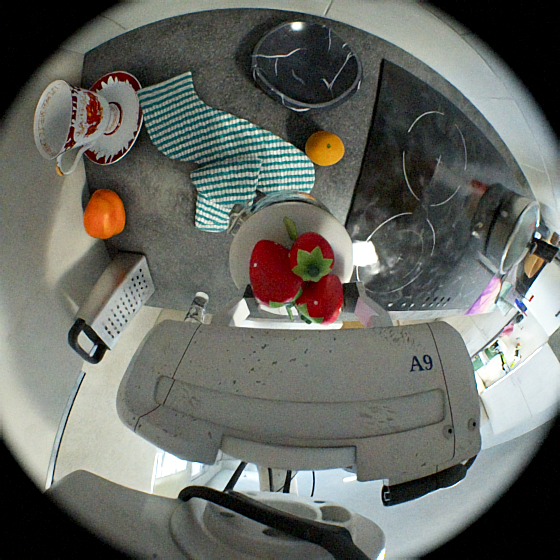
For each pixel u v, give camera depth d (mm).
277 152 216
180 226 286
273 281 103
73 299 210
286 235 122
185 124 178
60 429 102
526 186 155
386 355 70
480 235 282
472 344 1382
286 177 240
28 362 90
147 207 256
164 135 183
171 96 147
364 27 72
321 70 133
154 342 93
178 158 209
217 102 167
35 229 114
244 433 54
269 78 135
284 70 134
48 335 143
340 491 1651
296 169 232
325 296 109
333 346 79
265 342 87
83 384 543
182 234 296
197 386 74
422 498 582
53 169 118
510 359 929
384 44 89
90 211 179
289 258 105
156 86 128
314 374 71
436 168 206
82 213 213
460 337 63
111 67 83
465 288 412
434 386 51
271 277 103
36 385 92
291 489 272
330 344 81
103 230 208
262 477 309
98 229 203
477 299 472
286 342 85
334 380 67
